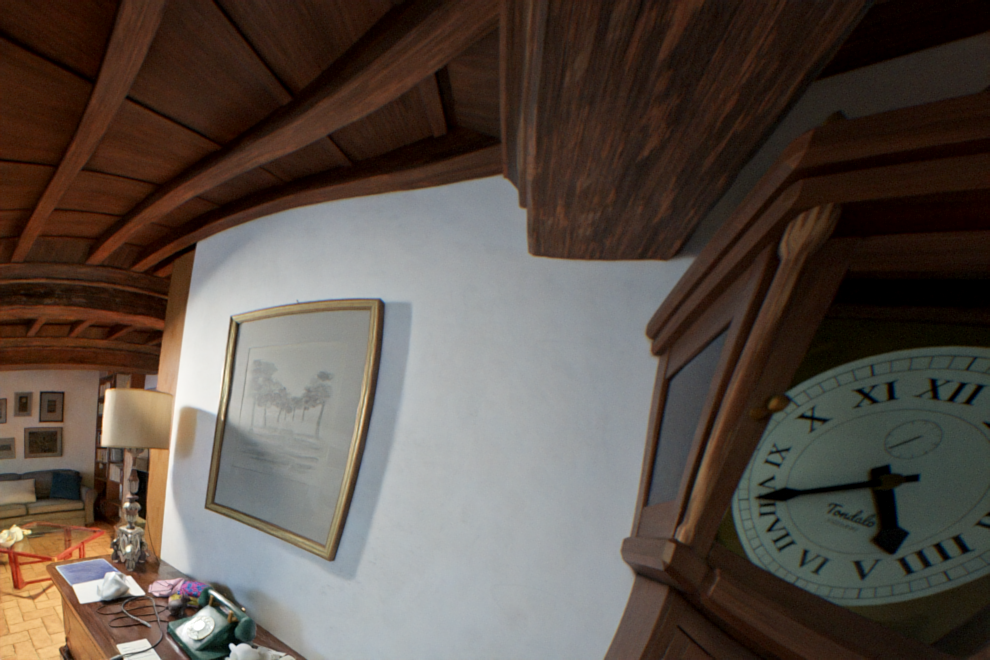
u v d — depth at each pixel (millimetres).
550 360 179
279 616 1077
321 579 904
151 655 924
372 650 814
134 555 1430
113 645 943
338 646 907
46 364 2398
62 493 4229
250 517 1046
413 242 231
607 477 188
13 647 2077
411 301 383
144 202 443
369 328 507
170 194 361
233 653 884
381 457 651
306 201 306
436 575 624
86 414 4306
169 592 1225
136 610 1129
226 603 955
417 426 548
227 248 674
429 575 638
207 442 1138
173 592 1226
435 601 640
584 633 332
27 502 4044
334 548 819
